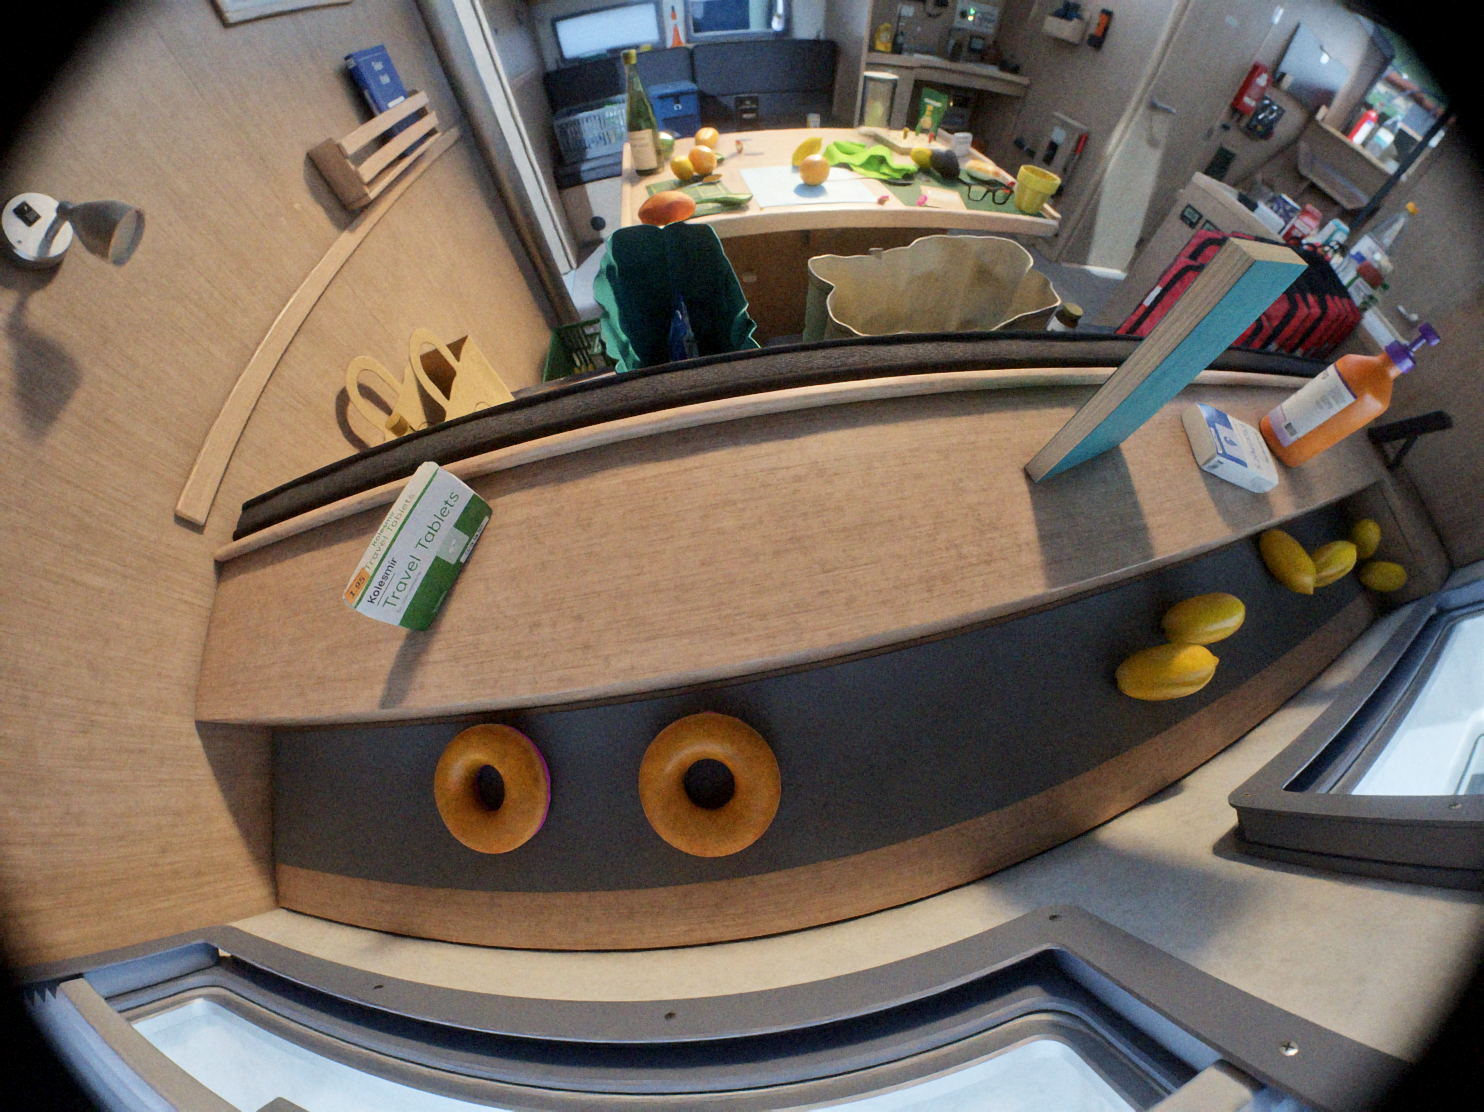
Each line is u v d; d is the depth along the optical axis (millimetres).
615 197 1716
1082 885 186
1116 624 304
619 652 228
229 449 279
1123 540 237
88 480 132
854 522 251
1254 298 107
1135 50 721
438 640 234
